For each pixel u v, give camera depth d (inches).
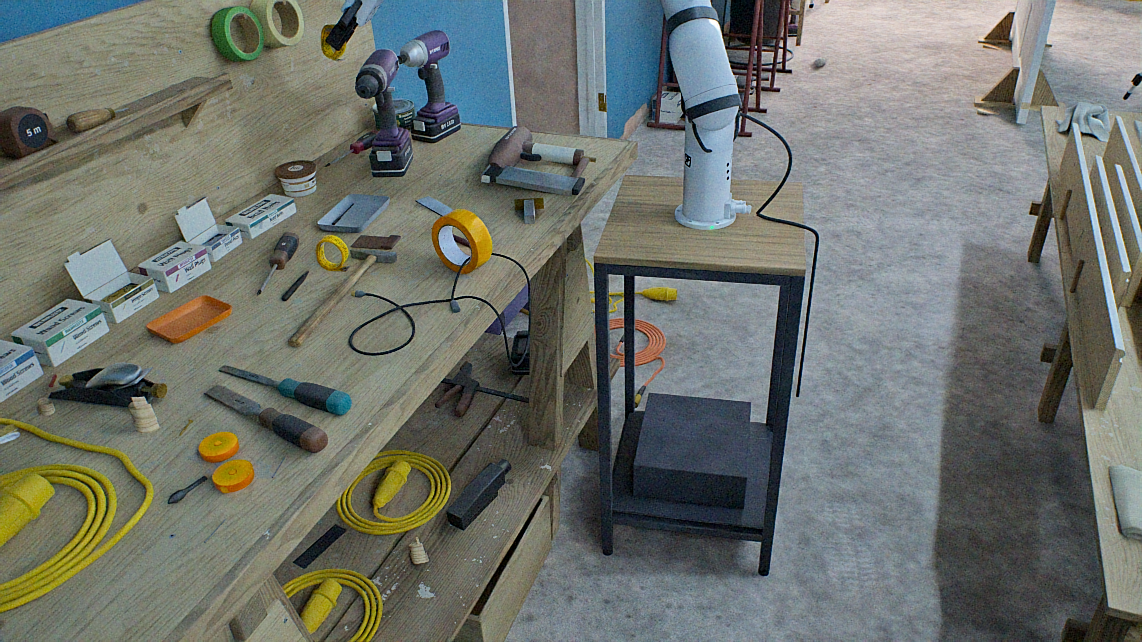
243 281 61.95
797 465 92.51
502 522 73.44
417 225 68.54
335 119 83.25
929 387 102.96
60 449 46.83
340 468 44.79
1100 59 208.05
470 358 94.41
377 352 53.50
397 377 51.16
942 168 157.26
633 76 173.38
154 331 55.61
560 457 80.25
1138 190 87.15
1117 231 78.98
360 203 72.31
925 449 93.79
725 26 239.20
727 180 67.54
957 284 122.66
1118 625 59.66
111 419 48.89
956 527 84.14
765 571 79.68
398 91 97.69
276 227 69.33
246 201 73.96
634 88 175.28
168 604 37.57
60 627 36.77
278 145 76.49
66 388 51.07
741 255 64.66
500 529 72.77
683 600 78.16
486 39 114.55
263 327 56.55
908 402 100.73
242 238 67.90
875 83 199.95
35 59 54.49
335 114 83.12
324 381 51.13
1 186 50.25
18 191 54.96
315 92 79.86
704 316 118.37
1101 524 56.77
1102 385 65.57
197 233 65.51
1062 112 121.33
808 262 129.88
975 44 223.24
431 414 86.36
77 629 36.64
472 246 59.45
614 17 157.59
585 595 79.10
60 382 50.64
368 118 88.16
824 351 110.15
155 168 64.55
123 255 63.24
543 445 81.15
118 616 37.13
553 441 80.53
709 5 61.13
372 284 60.78
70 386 51.12
